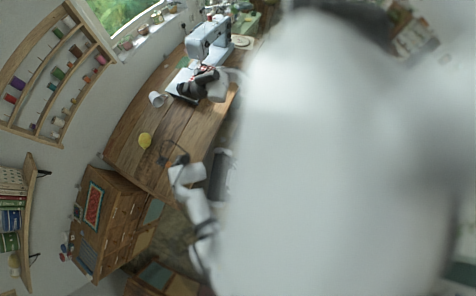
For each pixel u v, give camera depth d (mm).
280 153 55
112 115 695
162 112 752
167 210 1302
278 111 61
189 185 644
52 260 293
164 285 780
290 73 61
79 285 456
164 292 707
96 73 441
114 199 541
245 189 63
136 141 705
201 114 744
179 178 386
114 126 744
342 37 53
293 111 55
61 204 429
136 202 753
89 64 404
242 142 74
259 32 2098
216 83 401
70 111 386
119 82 641
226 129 1536
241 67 842
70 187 494
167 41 825
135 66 695
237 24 1306
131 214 724
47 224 319
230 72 400
